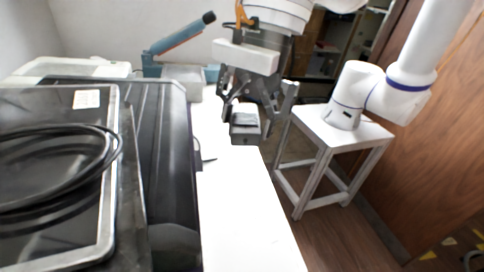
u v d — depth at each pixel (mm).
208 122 749
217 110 820
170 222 173
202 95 832
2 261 117
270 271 392
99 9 937
